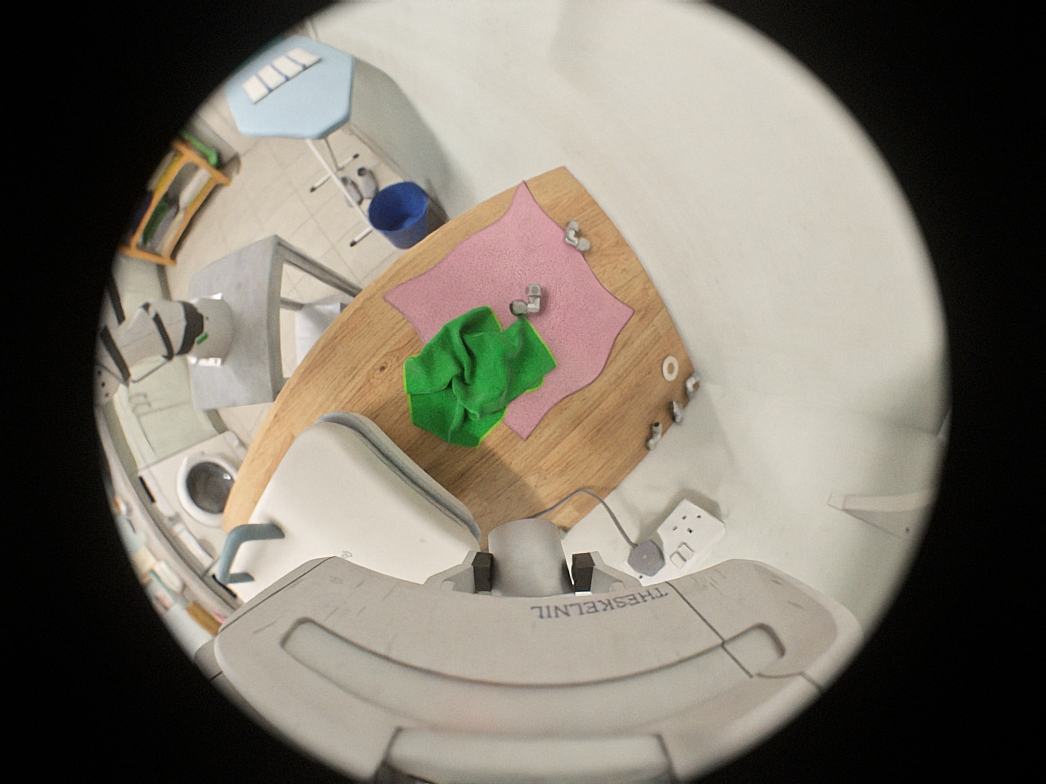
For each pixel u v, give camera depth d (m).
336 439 0.175
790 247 0.134
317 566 0.055
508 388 0.334
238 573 0.116
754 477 0.237
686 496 0.314
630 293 0.382
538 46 0.105
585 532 0.403
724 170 0.139
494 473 0.366
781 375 0.253
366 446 0.208
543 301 0.344
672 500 0.329
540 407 0.368
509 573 0.091
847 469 0.105
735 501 0.239
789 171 0.072
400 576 0.205
